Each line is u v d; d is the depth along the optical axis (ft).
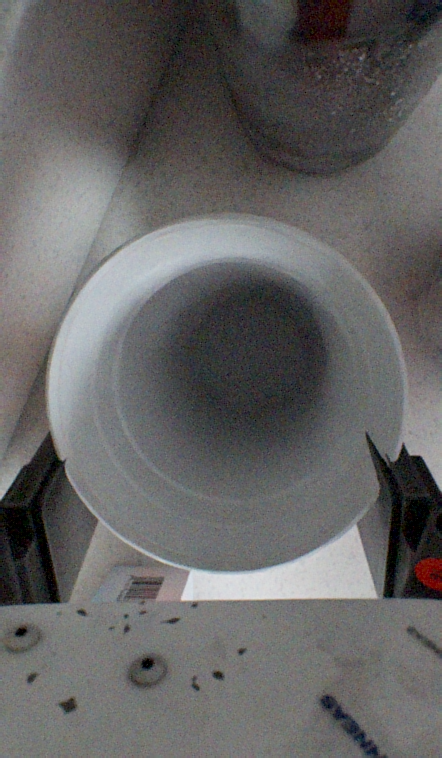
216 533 0.455
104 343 0.459
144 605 0.263
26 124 0.478
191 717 0.202
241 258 0.469
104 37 0.533
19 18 0.410
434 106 0.693
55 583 0.392
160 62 0.682
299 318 0.721
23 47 0.428
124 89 0.624
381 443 0.411
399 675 0.220
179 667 0.225
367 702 0.208
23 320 0.651
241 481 0.541
